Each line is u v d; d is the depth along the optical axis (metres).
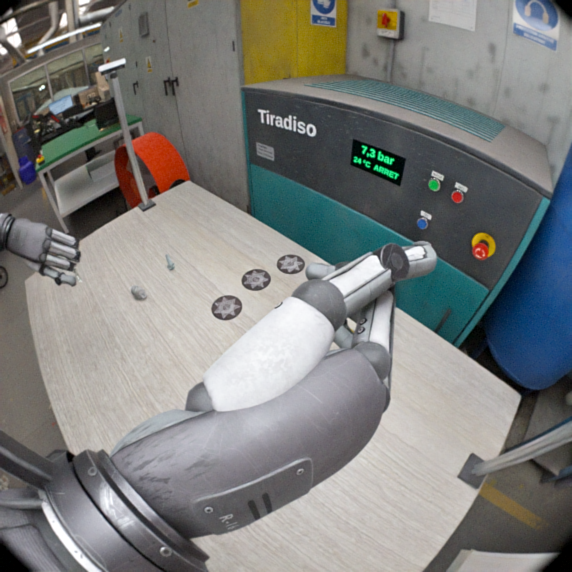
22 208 2.698
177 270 0.777
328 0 0.835
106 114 1.921
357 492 0.401
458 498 0.359
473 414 0.476
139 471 0.061
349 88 0.769
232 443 0.070
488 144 0.488
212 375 0.086
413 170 0.594
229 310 0.680
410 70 0.968
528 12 0.389
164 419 0.076
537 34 0.432
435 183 0.556
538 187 0.381
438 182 0.554
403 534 0.330
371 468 0.430
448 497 0.365
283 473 0.073
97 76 3.869
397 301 0.867
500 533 0.631
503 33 0.545
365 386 0.089
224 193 1.979
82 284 0.745
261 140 0.914
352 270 0.117
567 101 0.515
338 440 0.083
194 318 0.667
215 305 0.691
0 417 0.957
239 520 0.069
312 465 0.078
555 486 0.676
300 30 0.880
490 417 0.464
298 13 0.813
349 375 0.088
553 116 0.606
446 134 0.489
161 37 1.409
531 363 0.717
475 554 0.533
